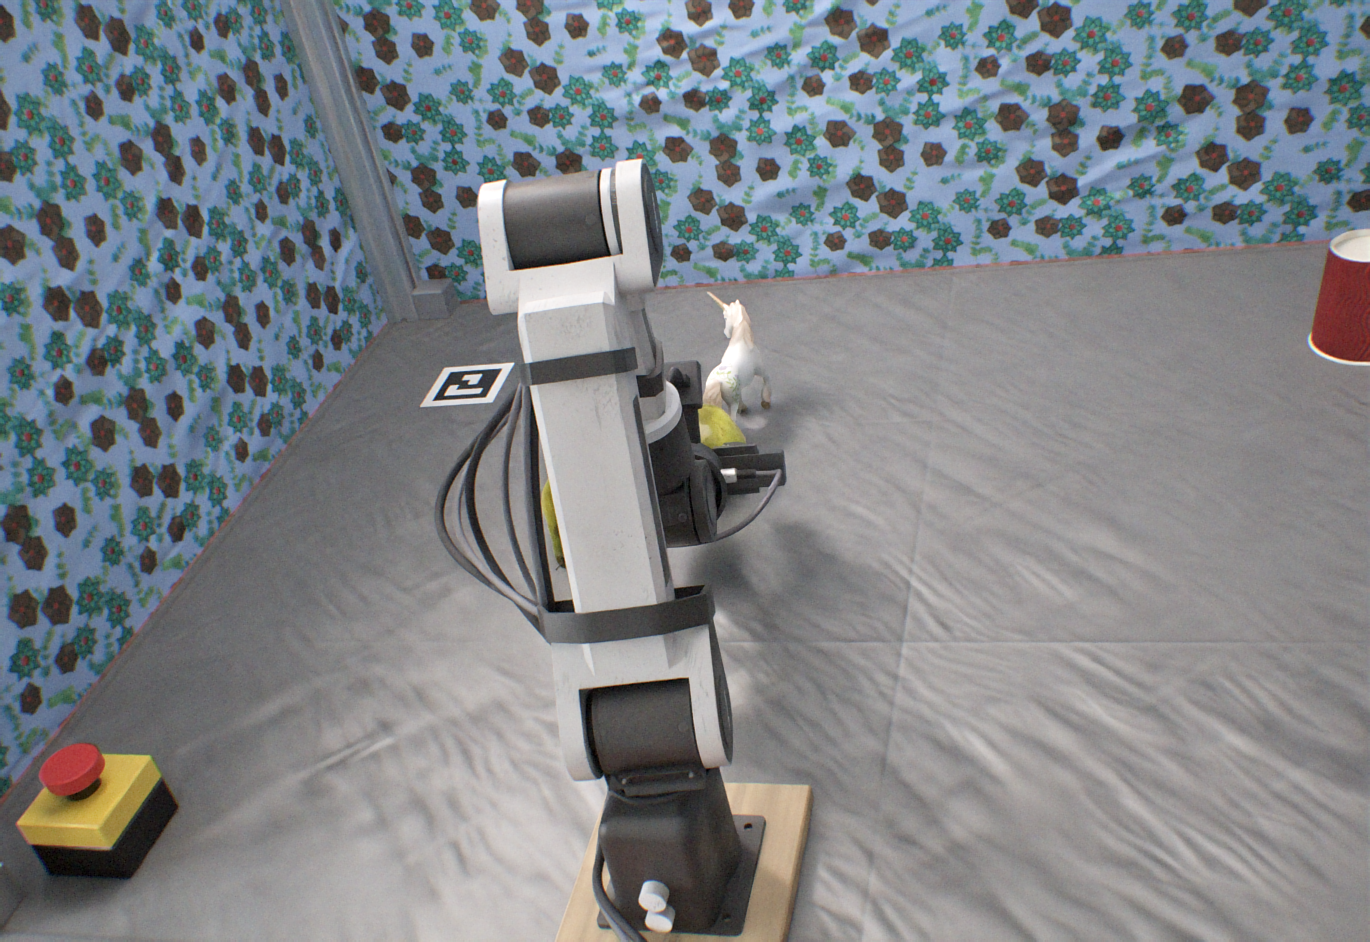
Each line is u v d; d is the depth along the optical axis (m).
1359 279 1.197
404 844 0.954
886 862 0.868
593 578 0.768
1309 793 0.854
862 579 1.105
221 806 1.018
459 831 0.955
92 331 1.177
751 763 0.959
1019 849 0.858
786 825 0.887
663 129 1.502
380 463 1.395
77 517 1.152
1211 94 1.364
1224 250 1.451
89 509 1.166
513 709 1.050
